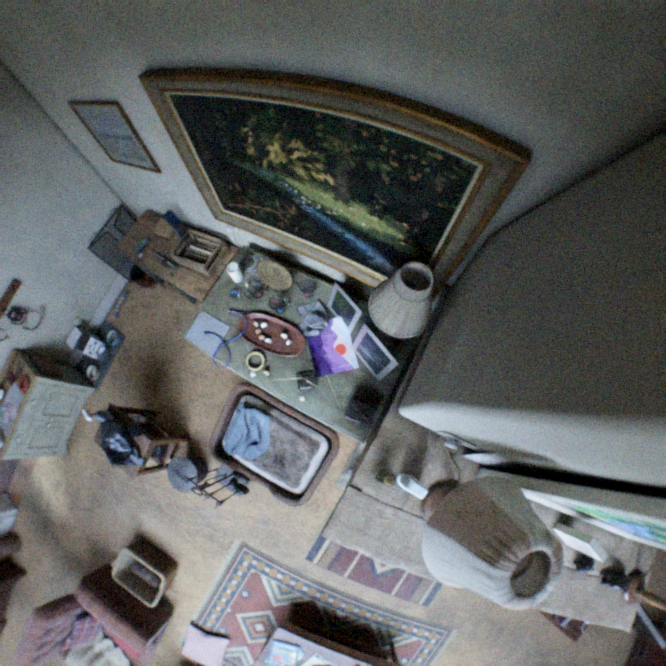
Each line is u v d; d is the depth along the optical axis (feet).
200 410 7.495
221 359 4.659
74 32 1.675
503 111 1.344
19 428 4.941
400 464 2.943
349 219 3.323
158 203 5.829
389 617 5.681
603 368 0.834
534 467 2.092
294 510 6.734
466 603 5.713
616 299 0.886
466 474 2.883
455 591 5.867
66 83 2.555
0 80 2.501
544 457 1.545
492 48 1.022
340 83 1.668
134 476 5.056
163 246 6.046
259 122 2.372
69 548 5.905
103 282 7.723
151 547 6.086
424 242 3.019
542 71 0.986
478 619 5.504
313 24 1.296
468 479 2.864
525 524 1.315
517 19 0.821
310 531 6.559
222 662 4.963
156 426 6.568
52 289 5.900
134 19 1.475
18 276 4.736
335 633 5.234
